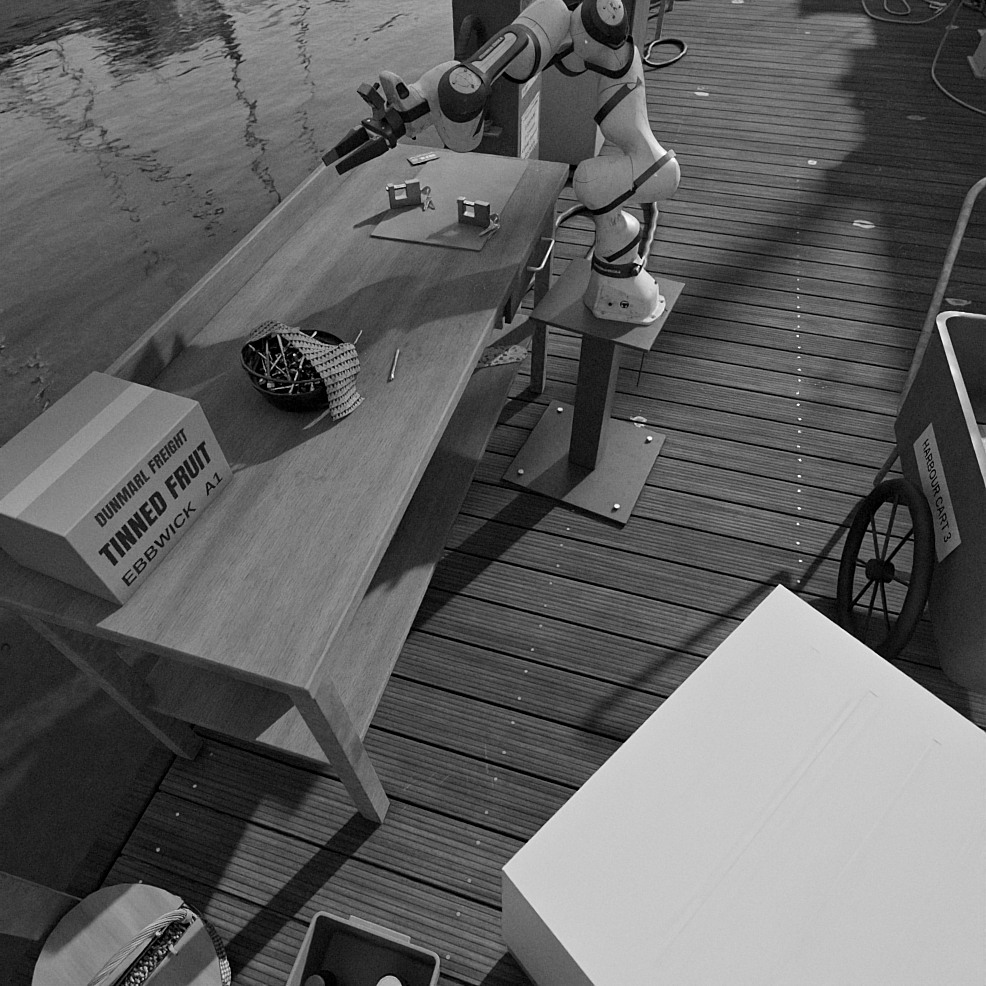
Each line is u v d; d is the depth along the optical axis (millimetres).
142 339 1287
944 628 1495
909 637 1522
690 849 800
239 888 1489
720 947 737
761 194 3593
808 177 3717
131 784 1637
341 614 979
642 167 1527
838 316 2864
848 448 2353
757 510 2175
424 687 1792
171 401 1021
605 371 1955
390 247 1653
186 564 1040
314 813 1588
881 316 2861
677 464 2312
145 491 968
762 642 977
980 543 1386
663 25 5541
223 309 1487
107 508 911
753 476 2272
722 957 731
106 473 925
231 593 1004
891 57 4976
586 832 814
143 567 1008
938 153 3899
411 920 1446
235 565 1038
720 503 2196
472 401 2055
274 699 1438
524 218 1741
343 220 1744
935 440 1681
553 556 2065
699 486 2245
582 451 2243
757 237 3300
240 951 1413
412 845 1541
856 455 2330
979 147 3945
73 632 1194
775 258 3173
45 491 904
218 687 1457
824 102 4423
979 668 1386
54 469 931
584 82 3428
